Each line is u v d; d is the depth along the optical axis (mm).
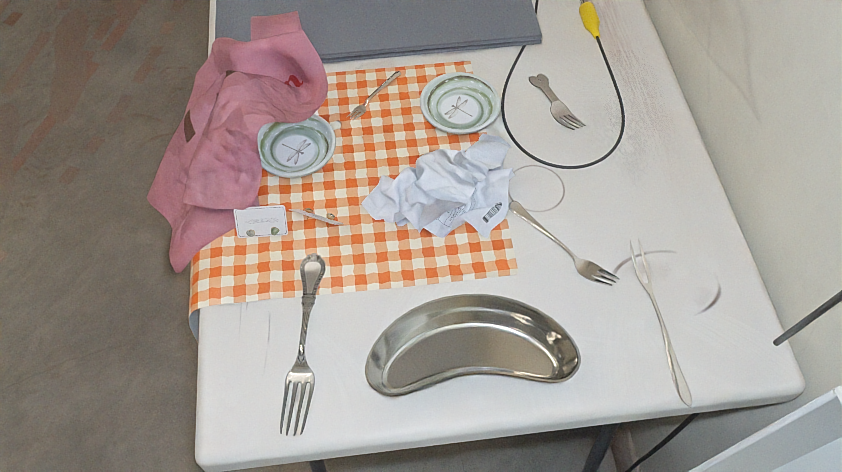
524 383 717
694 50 932
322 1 980
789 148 750
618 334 745
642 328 749
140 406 1443
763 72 783
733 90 847
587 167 858
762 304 765
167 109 1851
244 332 744
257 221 795
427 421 697
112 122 1827
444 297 727
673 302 765
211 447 682
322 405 704
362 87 921
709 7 883
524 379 719
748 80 814
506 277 780
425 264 786
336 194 834
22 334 1523
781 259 785
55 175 1739
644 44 966
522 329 740
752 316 757
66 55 1948
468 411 702
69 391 1458
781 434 577
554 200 833
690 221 819
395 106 904
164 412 1437
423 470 1381
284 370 723
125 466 1382
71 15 2029
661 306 763
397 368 721
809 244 733
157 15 2032
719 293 771
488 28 952
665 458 1168
